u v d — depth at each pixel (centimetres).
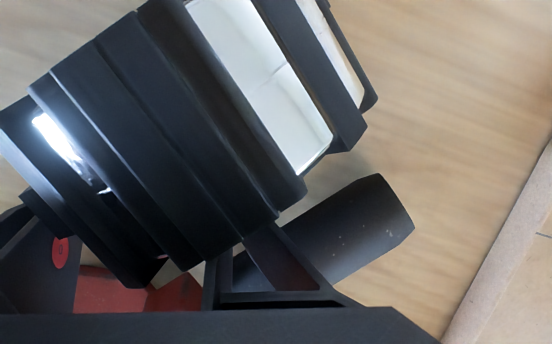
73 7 15.2
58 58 15.7
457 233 19.9
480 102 17.9
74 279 12.3
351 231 15.5
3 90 15.9
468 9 16.7
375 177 16.3
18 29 15.3
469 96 17.8
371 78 17.2
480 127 18.3
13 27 15.2
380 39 16.7
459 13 16.7
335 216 15.8
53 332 5.4
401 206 15.5
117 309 18.6
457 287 20.9
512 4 16.8
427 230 19.7
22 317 5.6
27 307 9.8
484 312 19.5
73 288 12.3
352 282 20.2
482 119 18.2
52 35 15.5
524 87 17.9
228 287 11.3
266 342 5.4
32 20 15.2
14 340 5.4
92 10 15.3
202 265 19.1
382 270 20.1
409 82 17.4
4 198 17.2
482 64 17.4
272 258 11.4
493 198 19.5
